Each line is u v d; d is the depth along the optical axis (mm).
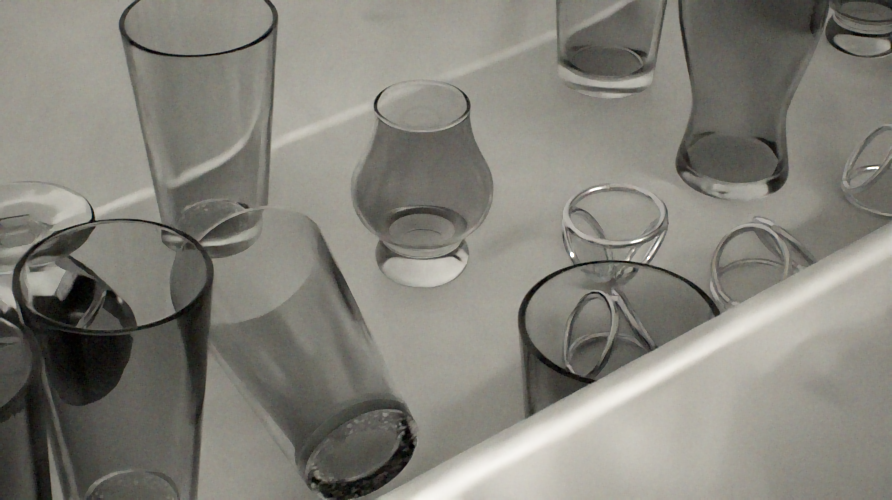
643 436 456
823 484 541
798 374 495
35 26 949
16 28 941
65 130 996
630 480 463
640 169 1087
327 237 1022
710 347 460
